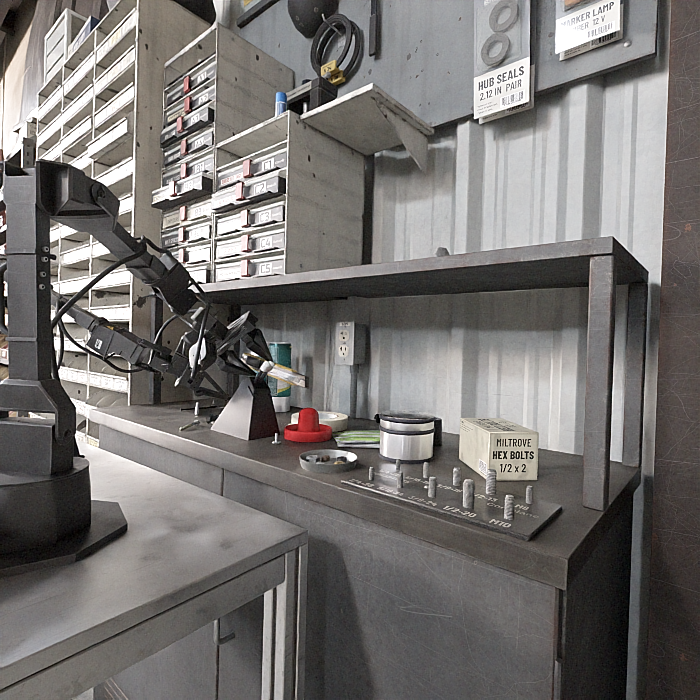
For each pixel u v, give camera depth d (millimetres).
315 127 975
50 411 517
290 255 939
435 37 993
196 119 1138
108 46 1374
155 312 1259
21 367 526
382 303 1113
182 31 1336
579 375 817
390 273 722
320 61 1204
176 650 897
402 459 715
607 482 534
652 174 768
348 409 1212
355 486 584
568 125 831
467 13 944
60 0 2769
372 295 1054
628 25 752
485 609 477
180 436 866
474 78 898
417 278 761
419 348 1068
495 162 949
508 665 460
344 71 1143
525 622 450
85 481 547
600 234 818
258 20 1409
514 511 504
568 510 529
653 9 729
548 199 879
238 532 567
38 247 519
